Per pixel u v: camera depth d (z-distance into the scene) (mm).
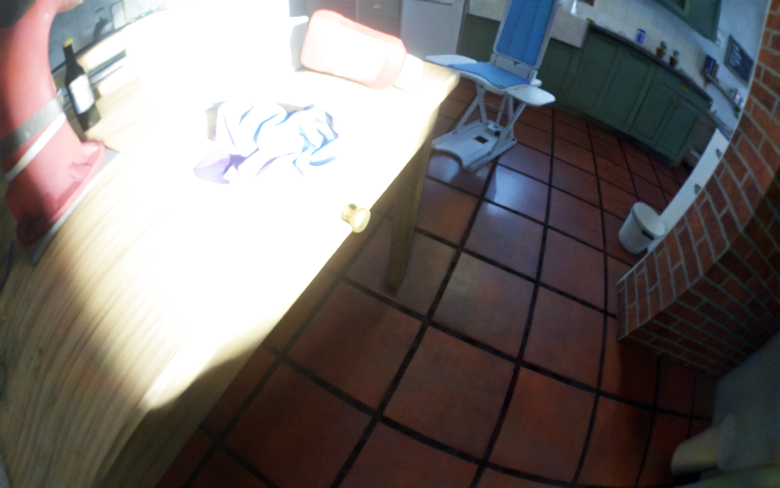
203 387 203
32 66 93
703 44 1185
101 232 197
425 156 608
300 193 244
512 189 1446
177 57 294
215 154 274
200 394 200
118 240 194
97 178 243
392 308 974
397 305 986
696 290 540
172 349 143
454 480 597
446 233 1217
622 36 1508
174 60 298
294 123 240
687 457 349
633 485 441
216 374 217
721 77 1209
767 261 275
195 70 308
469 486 583
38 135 145
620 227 1307
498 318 957
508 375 816
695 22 996
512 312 974
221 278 182
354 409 739
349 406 744
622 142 2058
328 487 574
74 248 180
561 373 808
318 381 791
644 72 1558
